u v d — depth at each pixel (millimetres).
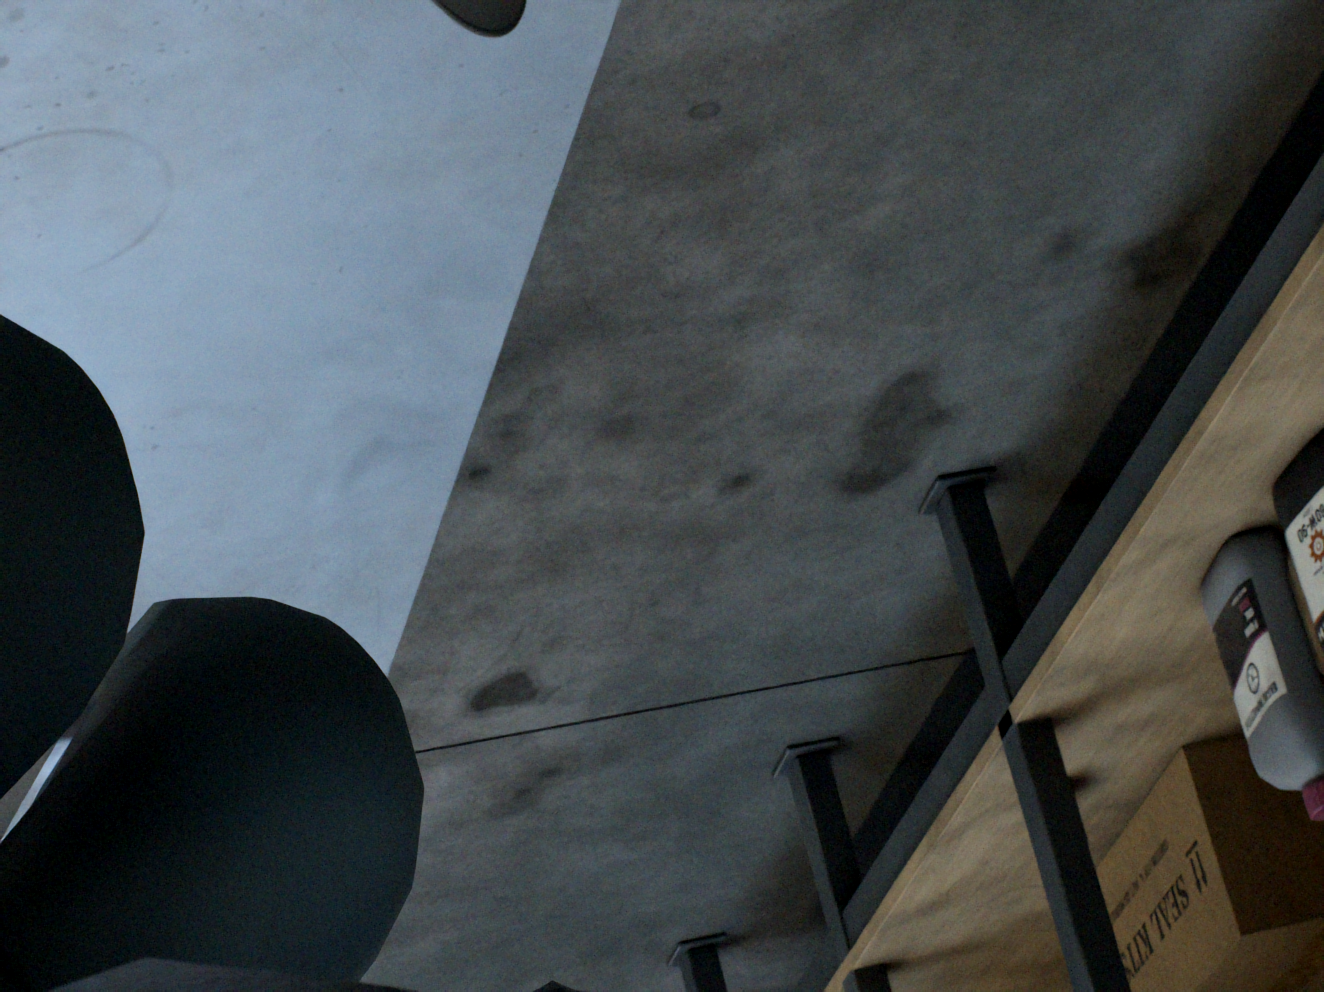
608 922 4200
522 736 3675
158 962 56
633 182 2834
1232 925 3495
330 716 142
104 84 912
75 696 129
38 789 144
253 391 1063
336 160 973
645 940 4289
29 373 128
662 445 3227
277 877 140
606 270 2937
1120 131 2998
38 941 137
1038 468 3506
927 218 3024
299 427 1089
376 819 143
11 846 139
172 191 961
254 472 1104
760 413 3231
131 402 1047
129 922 137
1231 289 3305
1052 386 3363
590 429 3160
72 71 903
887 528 3518
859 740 3959
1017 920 3857
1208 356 2945
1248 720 3151
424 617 3376
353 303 1038
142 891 138
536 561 3347
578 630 3502
